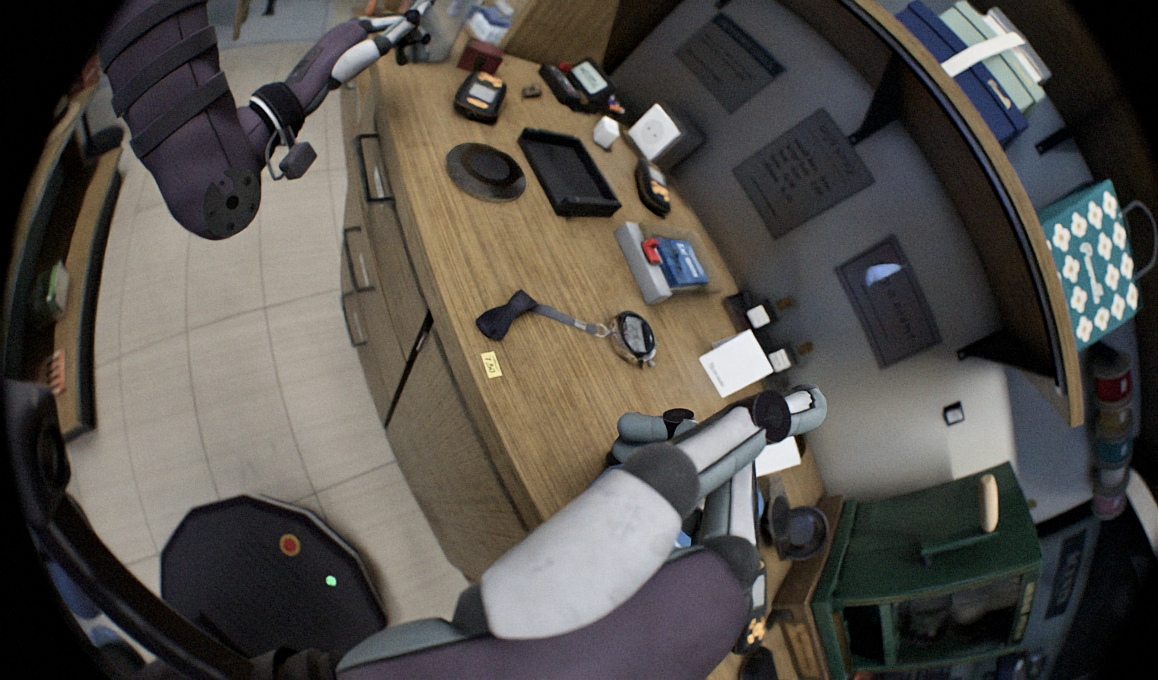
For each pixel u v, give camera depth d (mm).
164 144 62
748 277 622
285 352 817
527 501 265
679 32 524
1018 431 295
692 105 578
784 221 540
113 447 302
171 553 280
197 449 538
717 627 59
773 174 525
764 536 419
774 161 515
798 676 360
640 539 66
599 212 436
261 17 849
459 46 431
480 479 385
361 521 802
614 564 62
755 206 570
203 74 60
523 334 309
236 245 761
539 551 65
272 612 398
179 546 303
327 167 1068
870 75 312
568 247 389
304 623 434
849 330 512
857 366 515
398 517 876
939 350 400
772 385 577
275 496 665
